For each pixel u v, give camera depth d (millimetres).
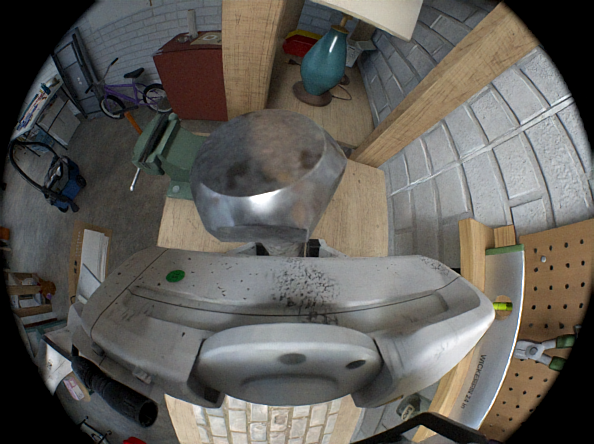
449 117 246
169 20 442
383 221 430
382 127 352
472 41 74
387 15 128
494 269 116
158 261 71
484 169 184
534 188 90
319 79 371
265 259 88
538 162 77
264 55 194
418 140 353
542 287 58
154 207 1044
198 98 969
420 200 350
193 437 167
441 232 285
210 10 482
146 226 1000
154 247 84
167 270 67
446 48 184
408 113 272
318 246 128
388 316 55
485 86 135
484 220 186
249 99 293
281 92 456
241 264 81
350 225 402
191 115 1138
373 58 531
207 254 86
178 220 308
